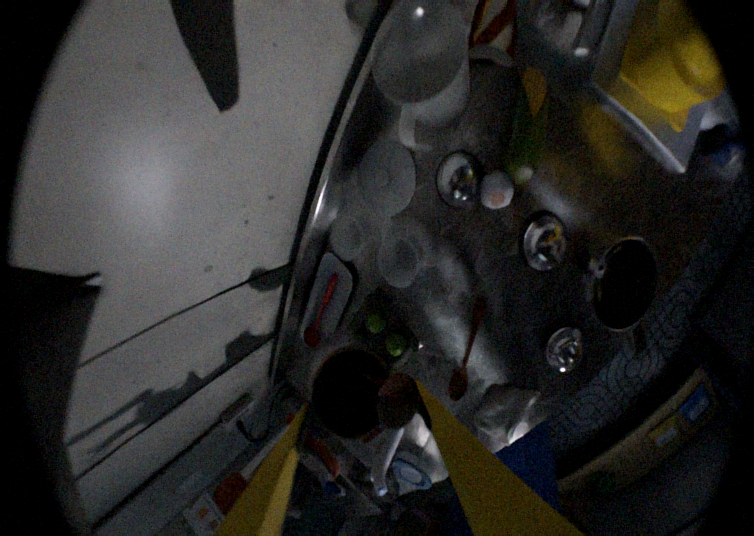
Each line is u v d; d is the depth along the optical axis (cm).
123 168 11.0
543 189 26.6
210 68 13.7
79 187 7.6
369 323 44.7
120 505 20.1
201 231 23.3
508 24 19.2
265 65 18.3
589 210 23.7
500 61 23.4
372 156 36.8
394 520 202.1
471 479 5.1
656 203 17.4
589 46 16.8
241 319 41.3
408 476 53.8
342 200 43.4
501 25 19.3
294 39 18.8
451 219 34.6
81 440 11.4
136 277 16.6
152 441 27.8
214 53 13.1
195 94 13.9
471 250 34.3
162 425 29.7
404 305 43.0
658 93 11.3
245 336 45.8
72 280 9.0
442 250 36.7
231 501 27.8
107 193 10.4
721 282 37.2
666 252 17.7
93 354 12.9
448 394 43.6
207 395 41.7
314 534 174.1
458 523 66.6
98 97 6.3
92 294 11.0
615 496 76.2
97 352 13.4
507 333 34.6
